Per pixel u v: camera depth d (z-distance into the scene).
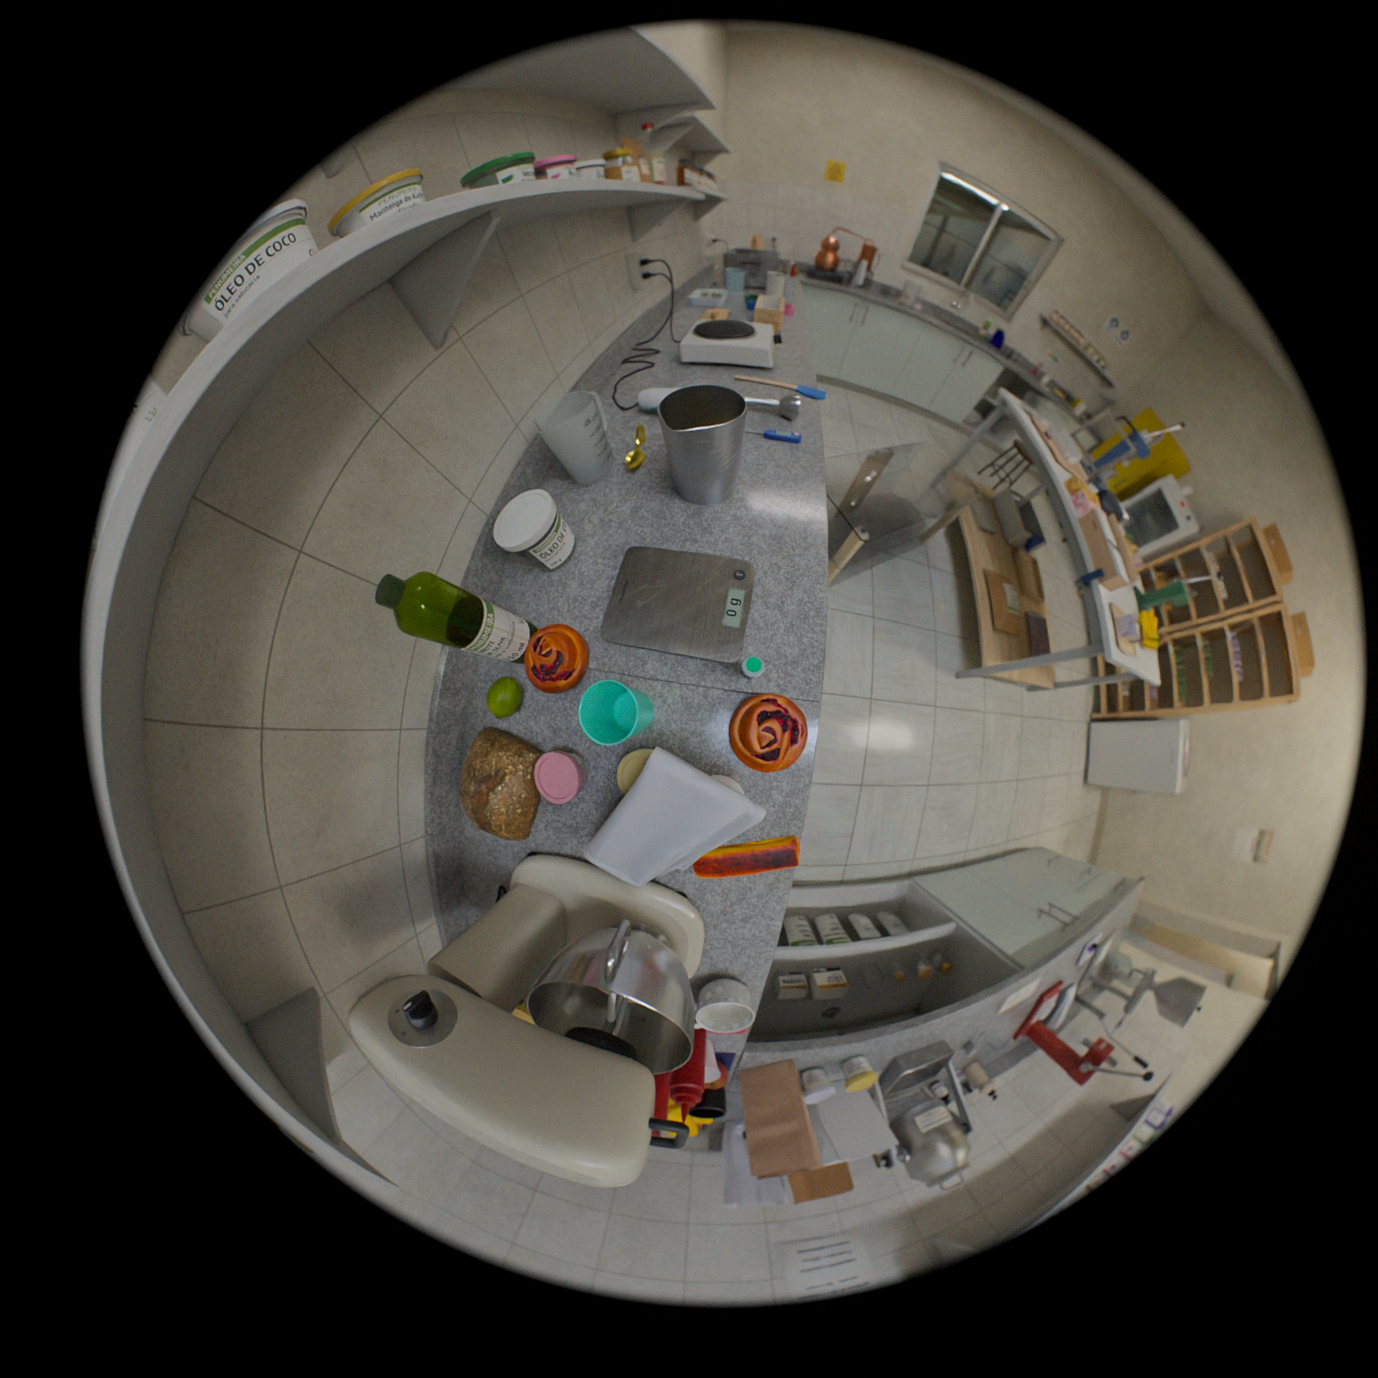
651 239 0.326
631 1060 0.099
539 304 0.230
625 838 0.267
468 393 0.225
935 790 1.191
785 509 0.449
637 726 0.302
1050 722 1.255
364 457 0.127
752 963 0.314
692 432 0.287
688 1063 0.176
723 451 0.332
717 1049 0.264
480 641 0.277
